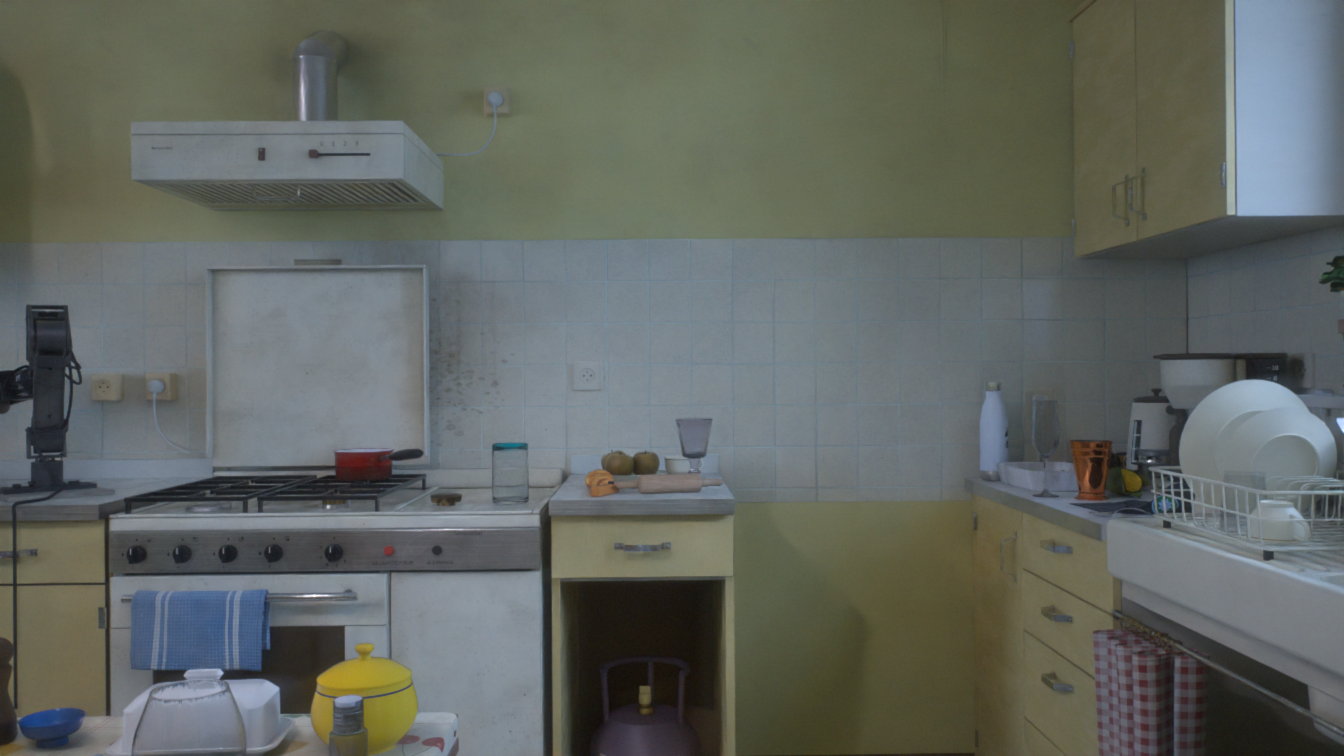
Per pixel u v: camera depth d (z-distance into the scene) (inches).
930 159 115.56
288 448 111.48
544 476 112.70
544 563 94.81
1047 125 115.76
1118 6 103.45
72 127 114.18
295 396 111.50
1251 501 72.90
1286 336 97.77
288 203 109.54
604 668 101.47
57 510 90.27
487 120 114.85
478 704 91.87
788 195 115.32
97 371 114.17
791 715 115.21
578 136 114.99
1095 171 109.15
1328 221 87.67
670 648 114.71
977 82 115.66
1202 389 94.61
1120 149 103.25
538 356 114.89
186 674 45.78
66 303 114.15
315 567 90.98
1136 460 106.63
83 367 114.16
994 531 107.94
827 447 115.35
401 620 91.78
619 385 115.02
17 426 114.06
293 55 109.58
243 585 90.88
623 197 115.05
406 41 114.74
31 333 92.60
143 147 95.91
